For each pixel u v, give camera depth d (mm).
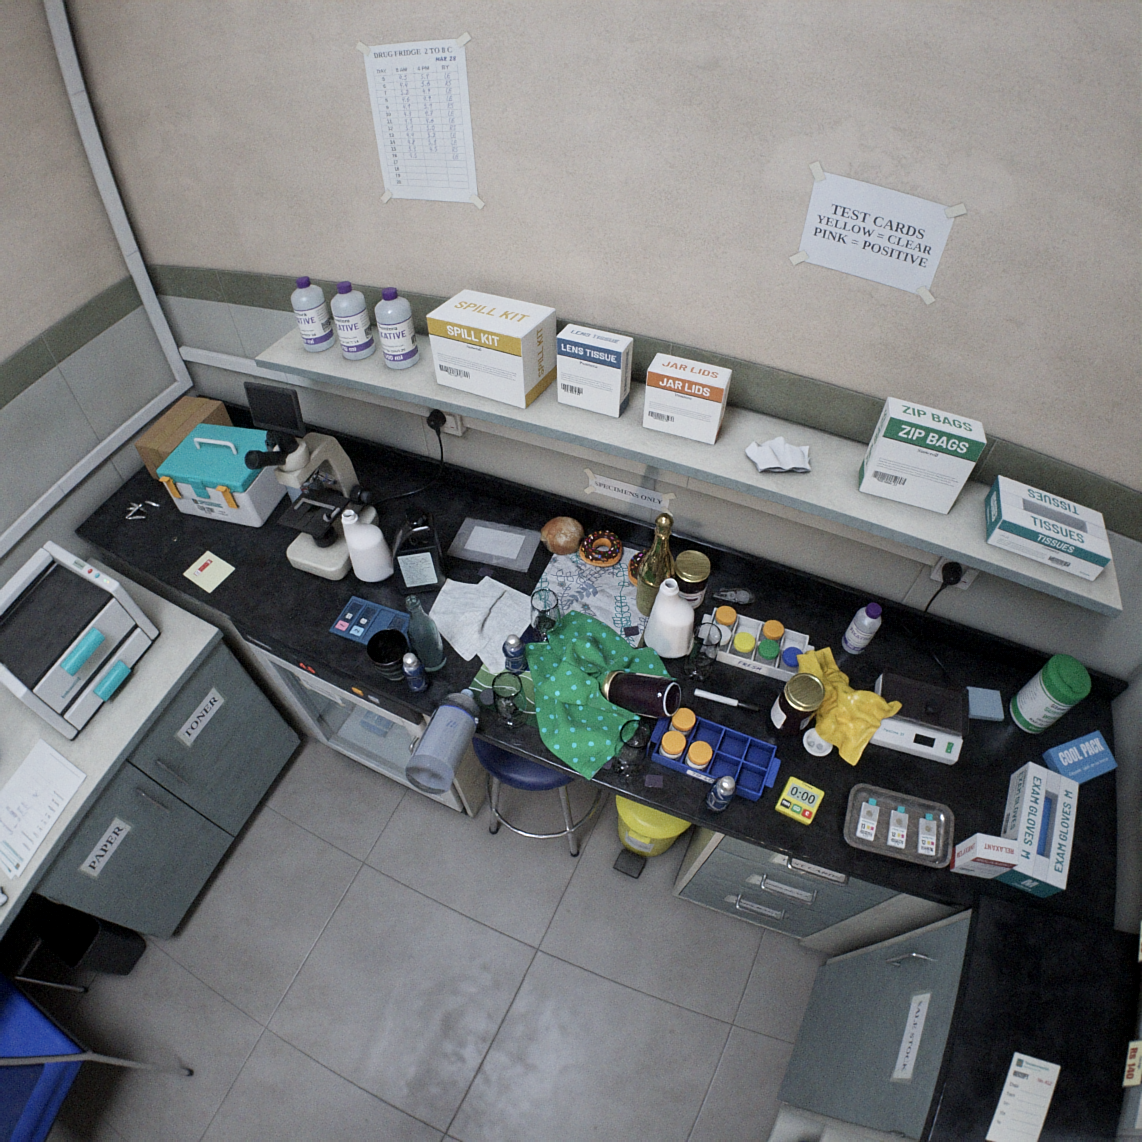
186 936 1616
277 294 1398
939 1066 743
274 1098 1332
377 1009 1530
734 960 1628
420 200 1080
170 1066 1346
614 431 1095
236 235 1308
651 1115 1351
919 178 730
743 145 804
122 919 1340
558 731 1179
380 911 1720
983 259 768
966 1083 688
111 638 1306
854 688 1256
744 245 921
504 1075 1425
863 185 773
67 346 1362
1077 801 1057
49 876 1095
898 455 925
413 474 1675
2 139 954
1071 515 892
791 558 1365
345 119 994
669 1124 1332
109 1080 1279
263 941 1633
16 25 823
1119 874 941
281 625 1360
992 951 820
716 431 1051
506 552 1488
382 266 1231
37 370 1302
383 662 1277
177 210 1311
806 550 1330
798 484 1012
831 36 639
